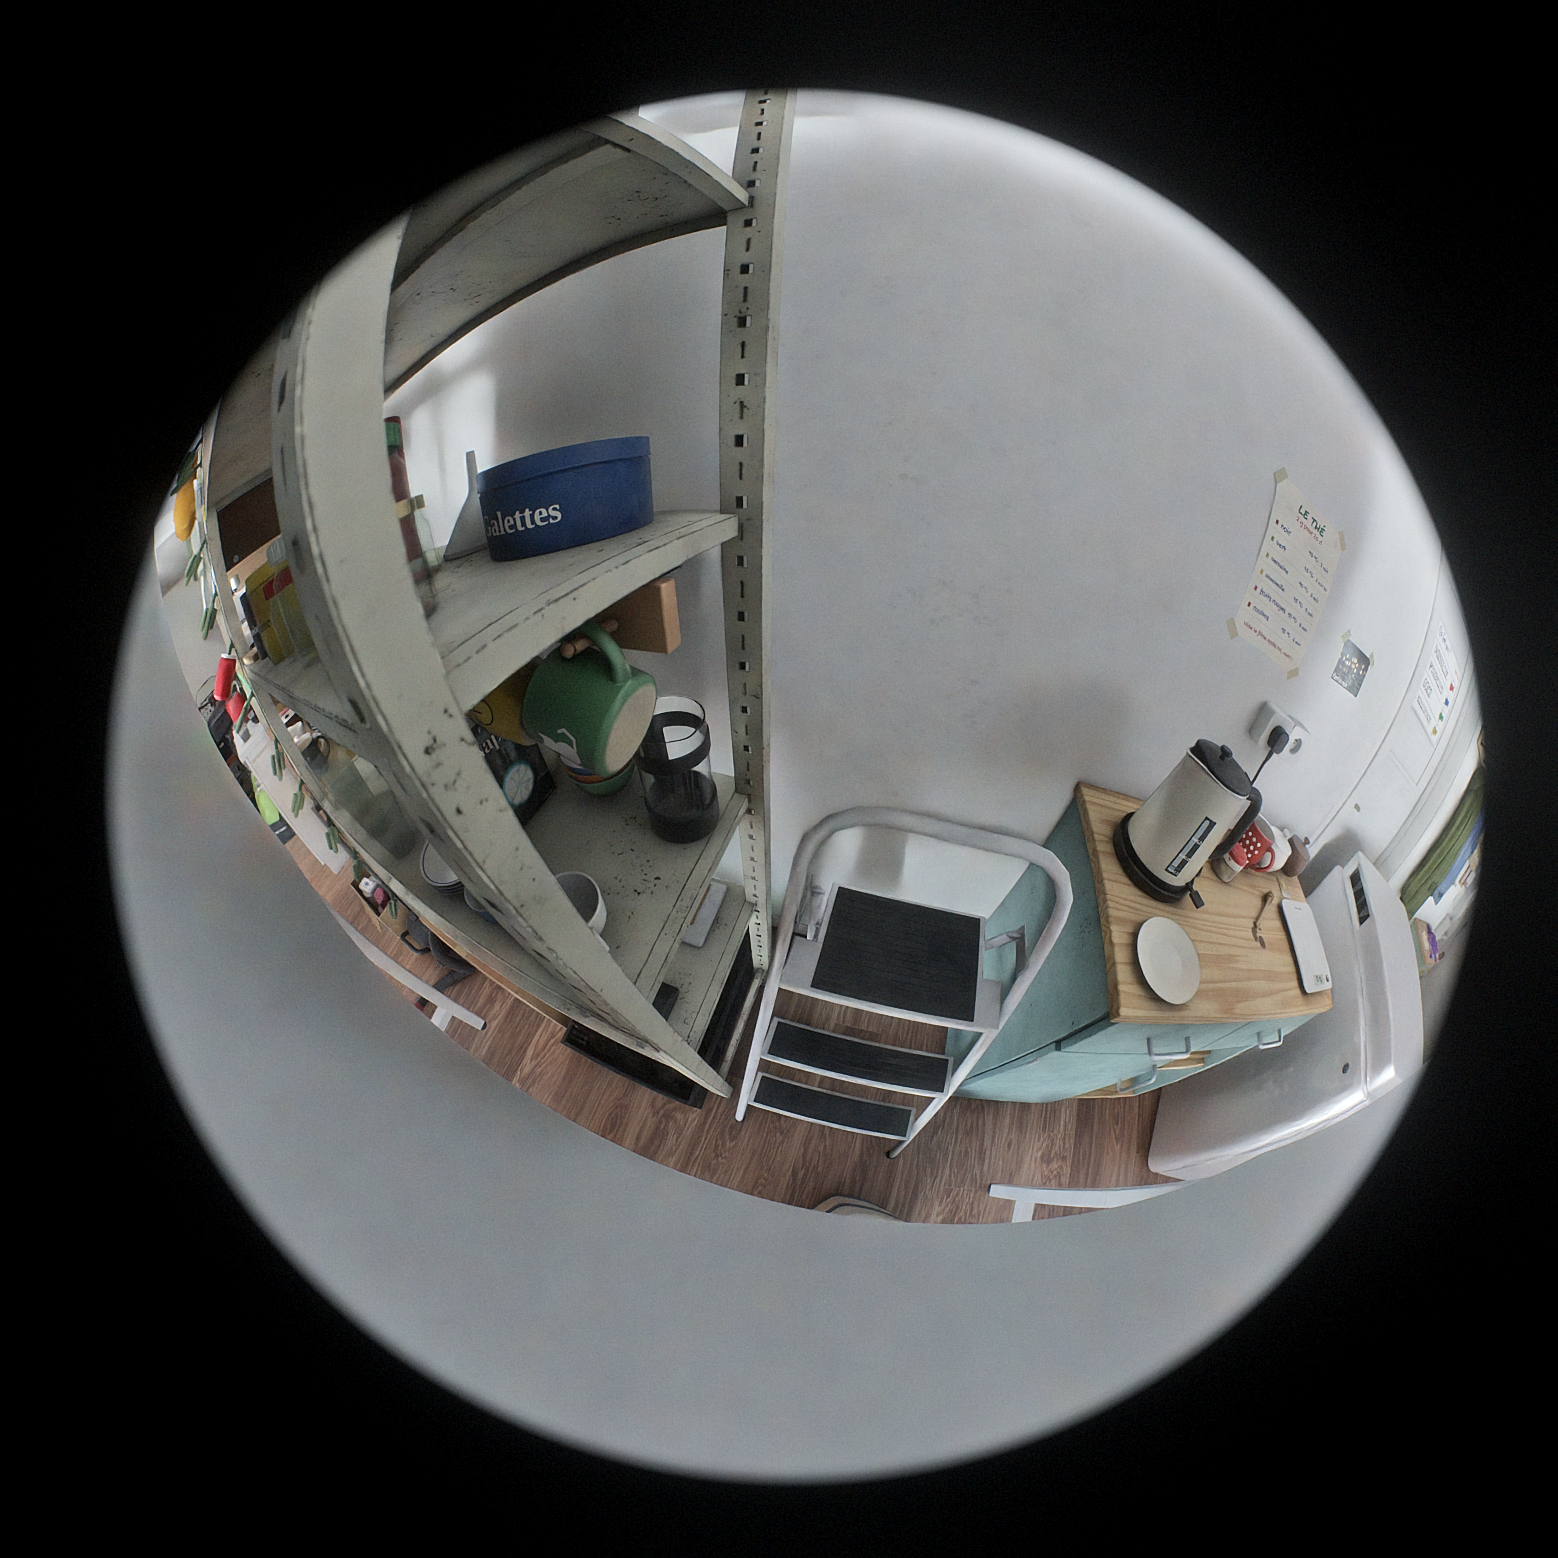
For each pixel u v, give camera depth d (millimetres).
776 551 579
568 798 606
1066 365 265
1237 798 356
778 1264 106
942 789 797
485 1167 88
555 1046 1011
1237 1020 329
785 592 623
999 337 272
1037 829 789
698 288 292
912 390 365
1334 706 318
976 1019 532
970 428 379
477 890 173
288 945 112
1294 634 315
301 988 90
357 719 97
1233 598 356
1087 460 347
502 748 487
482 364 366
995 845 443
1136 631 472
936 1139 879
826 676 707
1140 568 410
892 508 489
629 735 317
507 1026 1022
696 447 485
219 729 787
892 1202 750
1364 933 263
